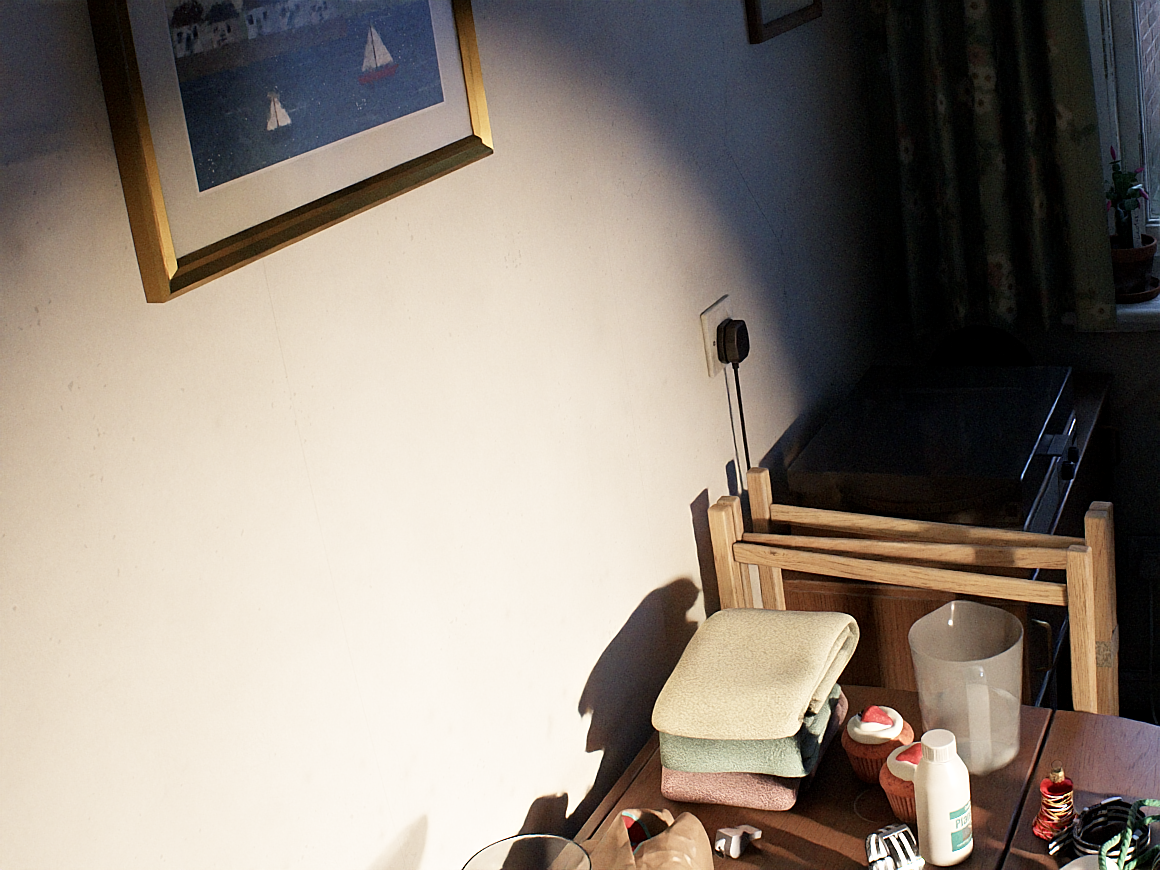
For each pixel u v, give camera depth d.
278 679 1.105
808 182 2.262
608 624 1.619
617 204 1.669
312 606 1.149
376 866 1.204
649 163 1.748
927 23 2.393
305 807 1.123
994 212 2.450
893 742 1.477
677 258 1.815
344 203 1.186
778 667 1.498
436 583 1.314
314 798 1.134
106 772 0.929
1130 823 1.302
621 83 1.685
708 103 1.914
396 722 1.245
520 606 1.447
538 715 1.471
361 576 1.211
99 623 0.936
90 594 0.931
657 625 1.734
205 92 1.039
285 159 1.122
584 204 1.597
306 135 1.146
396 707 1.247
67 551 0.915
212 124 1.045
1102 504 1.663
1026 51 2.378
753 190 2.052
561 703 1.515
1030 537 1.718
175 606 1.006
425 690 1.289
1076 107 2.366
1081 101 2.363
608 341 1.640
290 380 1.138
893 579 1.696
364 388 1.227
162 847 0.971
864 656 2.005
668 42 1.806
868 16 2.508
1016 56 2.405
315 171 1.156
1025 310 2.582
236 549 1.070
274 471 1.115
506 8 1.455
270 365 1.116
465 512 1.363
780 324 2.136
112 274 0.966
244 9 1.079
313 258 1.169
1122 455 2.672
